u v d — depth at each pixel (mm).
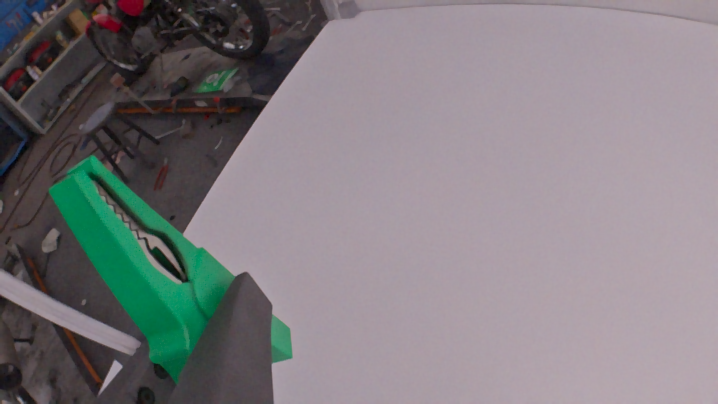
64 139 3099
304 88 607
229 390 52
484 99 465
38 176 2889
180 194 1871
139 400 63
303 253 418
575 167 367
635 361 248
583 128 391
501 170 396
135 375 67
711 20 408
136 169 2191
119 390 63
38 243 2195
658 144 345
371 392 310
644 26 452
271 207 475
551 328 290
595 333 274
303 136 534
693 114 346
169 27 1899
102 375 1370
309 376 335
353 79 577
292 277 405
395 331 336
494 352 296
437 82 511
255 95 1899
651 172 331
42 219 2366
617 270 295
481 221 370
